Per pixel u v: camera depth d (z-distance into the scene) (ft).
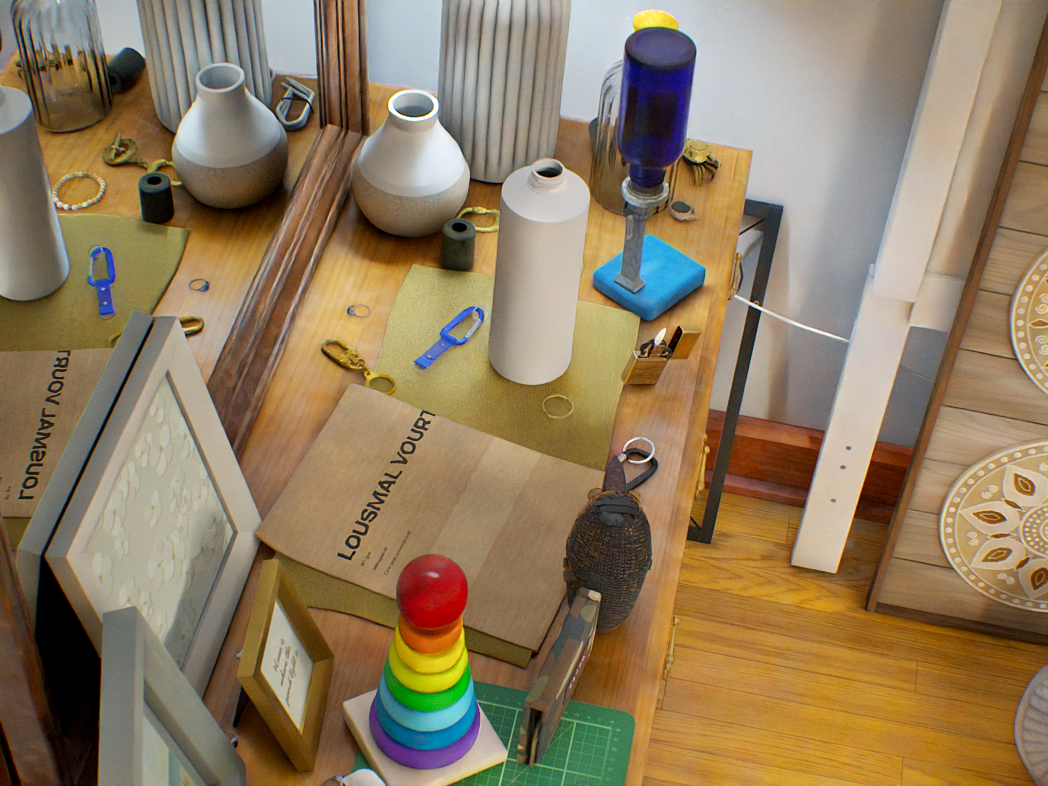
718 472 8.878
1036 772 8.271
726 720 8.425
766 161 7.950
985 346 7.764
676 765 8.242
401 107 6.201
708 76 7.689
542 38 6.168
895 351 8.073
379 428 5.742
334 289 6.181
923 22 7.286
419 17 7.761
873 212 8.032
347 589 5.323
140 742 4.101
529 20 6.088
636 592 5.146
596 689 5.161
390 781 4.818
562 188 5.445
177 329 4.854
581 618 4.960
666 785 8.167
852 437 8.446
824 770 8.274
